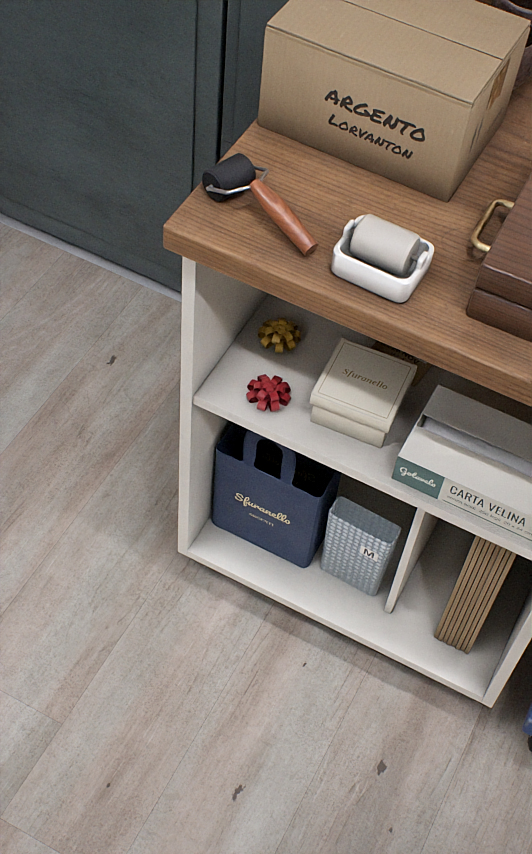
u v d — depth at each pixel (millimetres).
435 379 1563
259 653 1859
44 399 2140
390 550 1860
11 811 1675
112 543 1963
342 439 1488
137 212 2197
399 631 1772
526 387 1141
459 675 1734
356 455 1474
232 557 1828
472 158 1305
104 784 1709
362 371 1482
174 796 1707
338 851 1676
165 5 1807
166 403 2157
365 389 1464
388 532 1714
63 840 1655
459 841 1699
